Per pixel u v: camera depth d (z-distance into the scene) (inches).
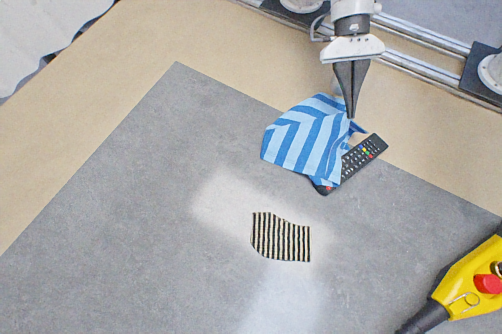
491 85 24.11
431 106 25.32
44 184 22.02
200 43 28.19
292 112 24.22
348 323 18.23
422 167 22.87
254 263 19.68
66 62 27.05
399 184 22.15
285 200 21.54
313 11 28.14
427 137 24.01
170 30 28.89
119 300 18.67
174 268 19.50
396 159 23.15
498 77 23.84
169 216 20.97
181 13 29.91
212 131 23.96
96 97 25.42
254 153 23.15
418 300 18.81
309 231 20.46
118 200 21.44
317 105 24.41
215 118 24.49
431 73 25.36
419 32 27.40
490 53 26.06
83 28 57.42
